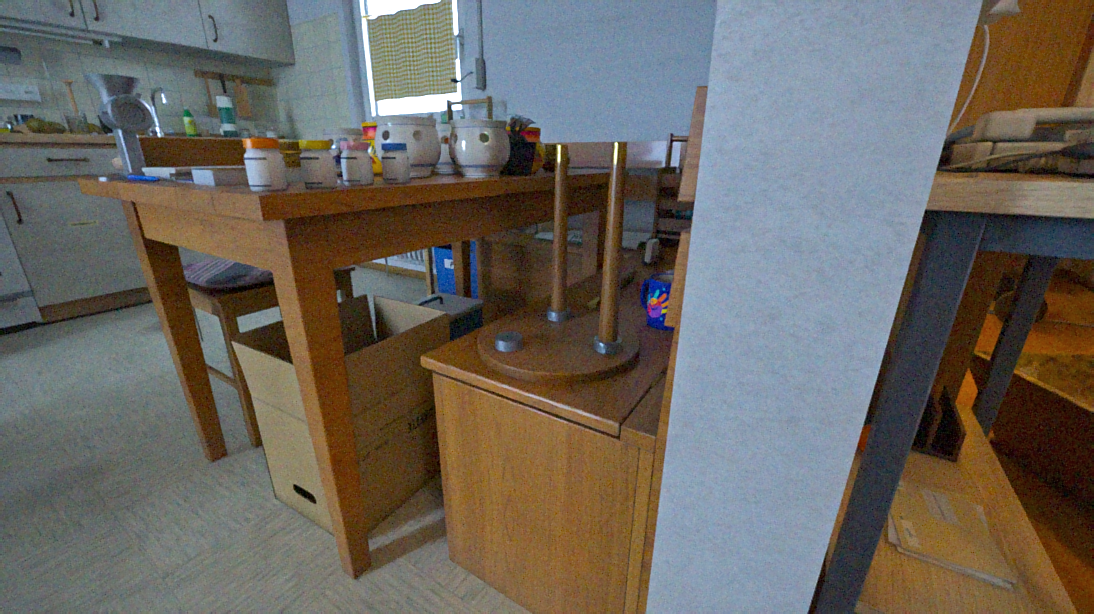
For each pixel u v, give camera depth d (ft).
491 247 6.476
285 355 3.355
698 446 1.344
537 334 2.693
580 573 2.282
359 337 3.923
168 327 3.432
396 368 3.116
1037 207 1.058
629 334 2.697
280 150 3.597
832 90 0.936
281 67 10.448
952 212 1.227
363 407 2.927
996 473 2.353
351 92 9.351
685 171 1.458
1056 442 3.470
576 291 3.756
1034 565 1.815
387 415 3.132
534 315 3.015
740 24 0.993
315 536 3.148
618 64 6.183
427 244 2.810
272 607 2.645
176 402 4.855
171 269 3.367
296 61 10.077
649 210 6.516
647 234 5.835
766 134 1.024
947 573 1.784
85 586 2.759
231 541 3.100
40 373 5.485
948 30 0.817
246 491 3.568
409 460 3.416
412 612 2.623
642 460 1.870
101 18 7.367
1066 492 3.499
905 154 0.899
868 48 0.886
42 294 6.830
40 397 4.936
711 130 1.086
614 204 2.198
